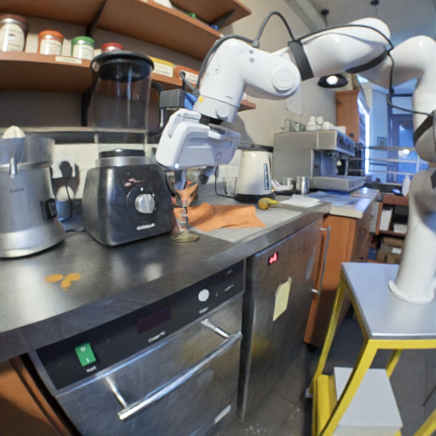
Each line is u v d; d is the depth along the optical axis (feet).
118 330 0.977
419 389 2.233
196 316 1.380
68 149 2.227
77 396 0.825
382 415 1.425
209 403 1.700
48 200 1.273
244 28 4.078
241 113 4.365
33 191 1.166
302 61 1.205
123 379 1.028
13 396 0.559
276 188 4.370
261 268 1.814
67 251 1.250
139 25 2.201
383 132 12.530
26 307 0.657
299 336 3.143
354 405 1.636
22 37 1.254
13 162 0.936
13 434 0.527
